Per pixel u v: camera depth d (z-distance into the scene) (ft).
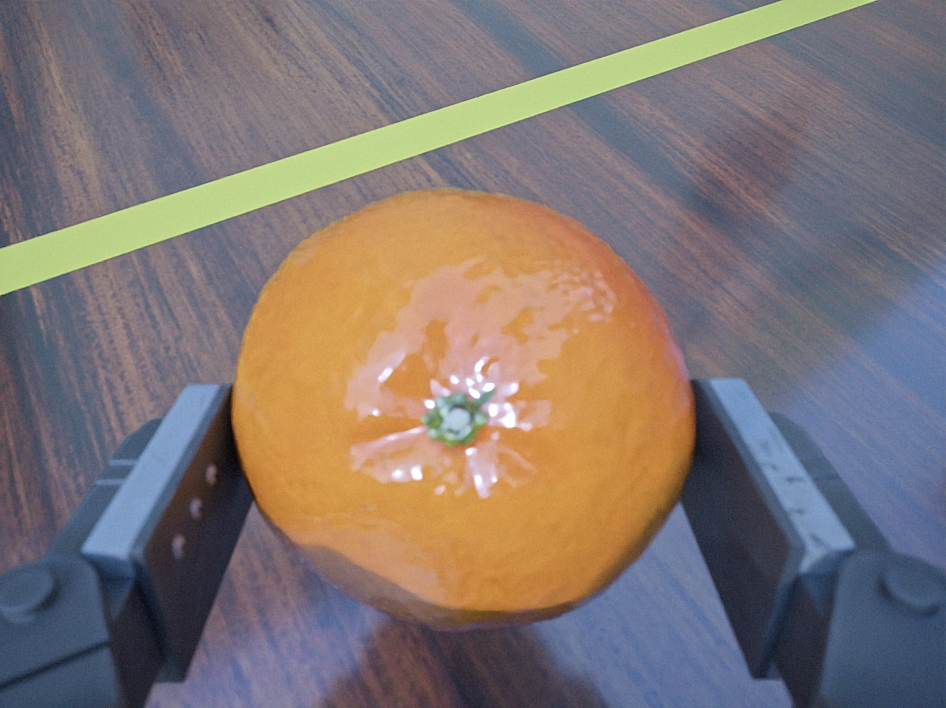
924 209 0.847
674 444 0.298
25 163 0.919
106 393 0.686
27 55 1.092
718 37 1.108
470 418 0.258
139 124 0.972
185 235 0.829
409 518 0.269
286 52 1.091
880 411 0.666
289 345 0.292
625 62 1.063
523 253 0.288
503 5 1.182
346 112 0.987
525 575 0.283
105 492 0.294
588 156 0.918
